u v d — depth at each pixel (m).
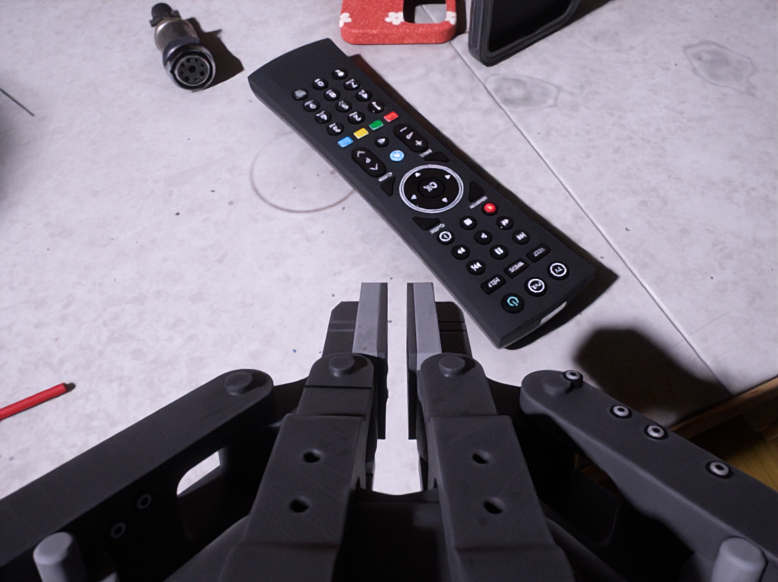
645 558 0.092
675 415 0.246
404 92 0.360
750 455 1.071
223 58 0.385
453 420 0.091
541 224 0.302
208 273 0.295
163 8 0.384
